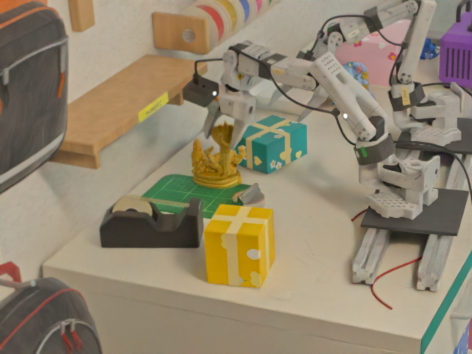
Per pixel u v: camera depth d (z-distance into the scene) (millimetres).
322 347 1623
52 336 1379
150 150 2013
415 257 1754
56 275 1726
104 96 1771
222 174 1945
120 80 1831
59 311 1402
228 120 2213
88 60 1781
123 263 1731
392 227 1753
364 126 1751
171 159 2056
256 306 1629
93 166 1682
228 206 1706
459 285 1728
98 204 1877
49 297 1398
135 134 1955
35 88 1243
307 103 2020
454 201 1829
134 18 1890
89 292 1720
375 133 1767
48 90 1269
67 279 1723
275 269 1719
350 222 1852
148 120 1989
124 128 1689
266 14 2387
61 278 1726
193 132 2159
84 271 1709
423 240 1802
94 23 1747
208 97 1801
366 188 1820
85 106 1735
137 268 1718
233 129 1912
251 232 1636
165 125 2050
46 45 1234
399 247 1781
